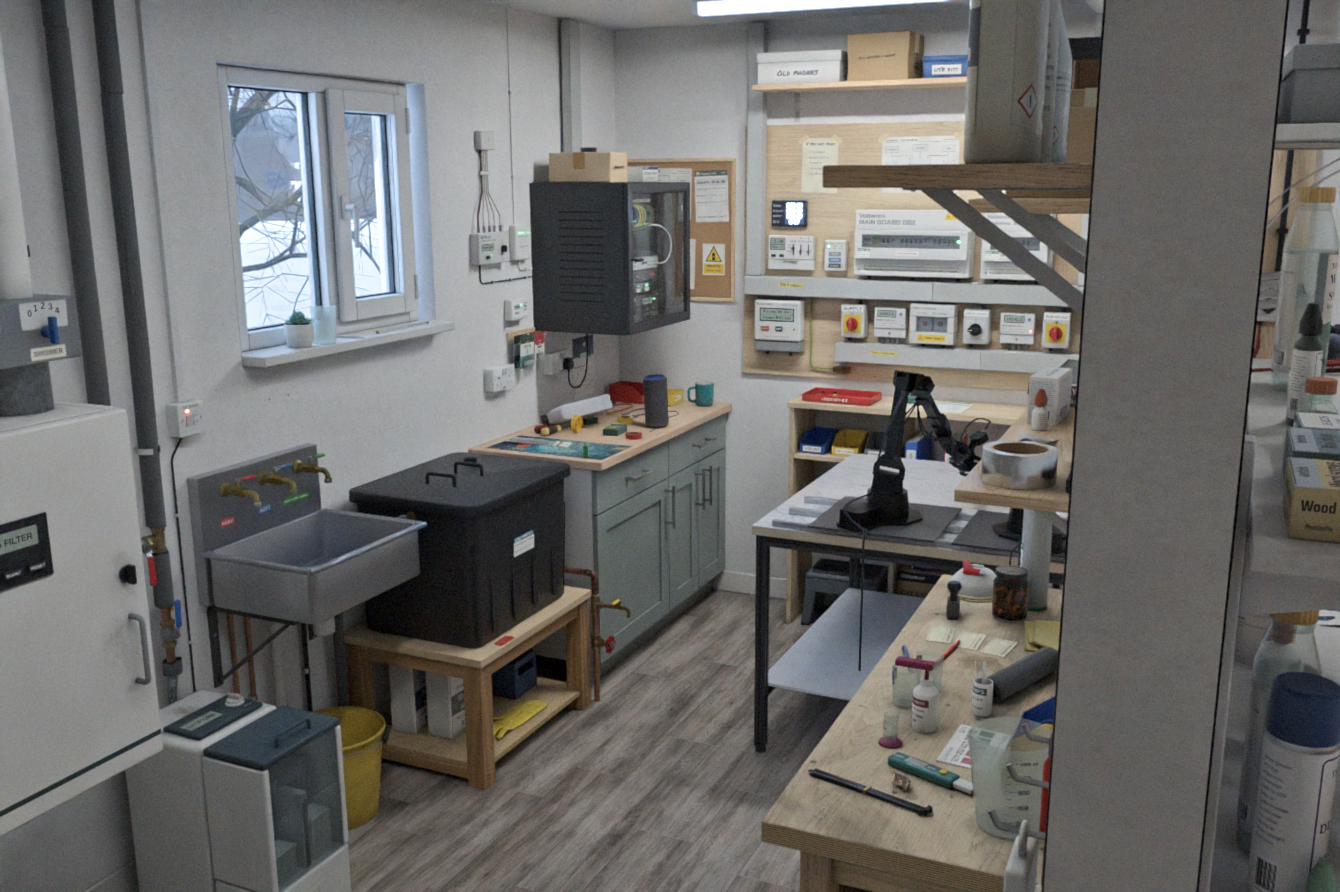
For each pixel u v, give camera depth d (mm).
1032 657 2282
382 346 3833
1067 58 1169
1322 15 3990
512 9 4339
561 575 4028
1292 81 1743
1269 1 704
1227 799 1239
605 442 4415
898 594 4769
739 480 5224
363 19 3616
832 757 1996
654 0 4187
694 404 5140
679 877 3169
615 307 4497
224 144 3225
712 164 4974
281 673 3461
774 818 1808
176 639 3162
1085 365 788
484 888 3125
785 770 3737
